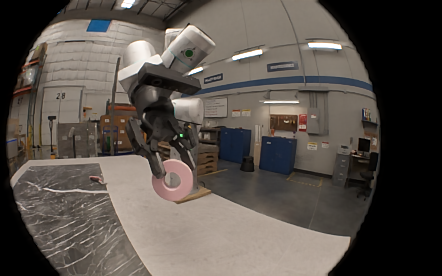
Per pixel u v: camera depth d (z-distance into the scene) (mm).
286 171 3279
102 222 380
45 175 584
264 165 3791
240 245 338
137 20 7517
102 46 6596
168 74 232
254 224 436
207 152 3518
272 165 3601
